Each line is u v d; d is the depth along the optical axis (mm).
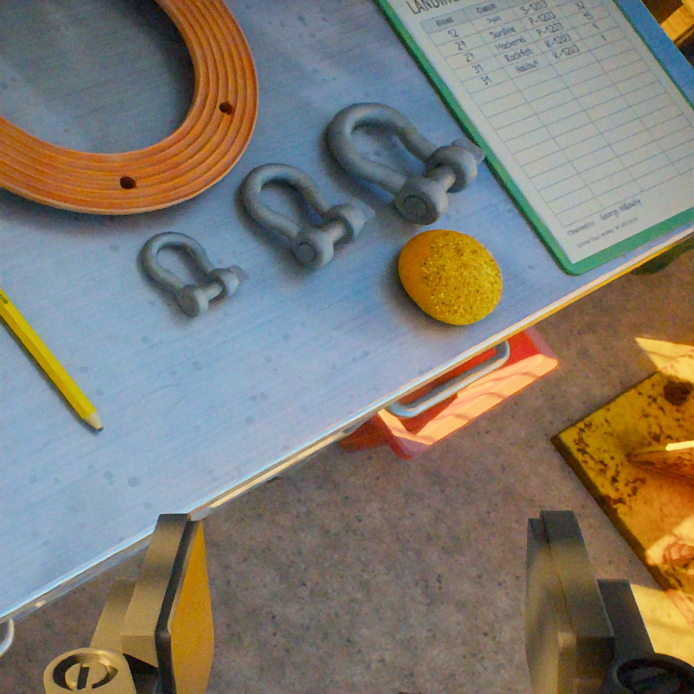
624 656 170
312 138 878
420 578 1817
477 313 845
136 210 772
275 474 1523
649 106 1018
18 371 722
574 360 2097
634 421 2064
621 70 1022
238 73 847
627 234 952
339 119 875
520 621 1854
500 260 901
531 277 906
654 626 1943
